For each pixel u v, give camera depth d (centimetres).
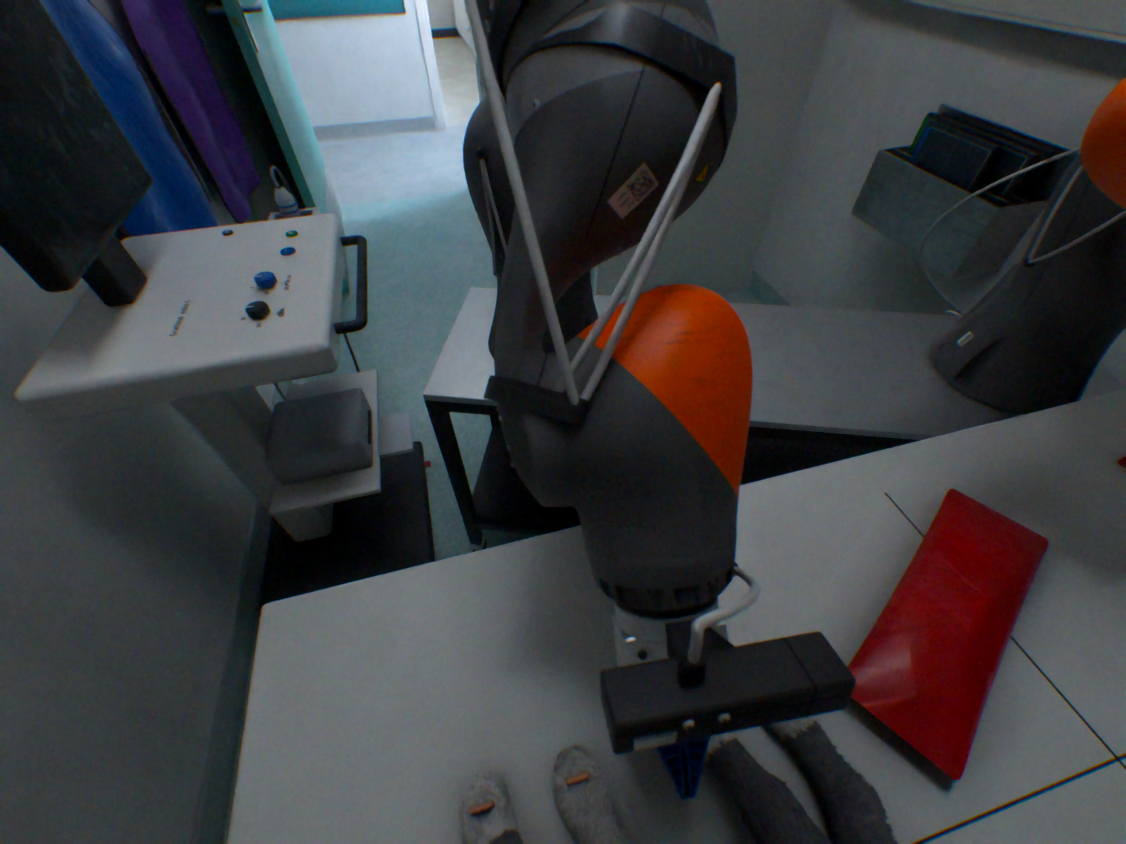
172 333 69.7
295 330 70.0
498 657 45.3
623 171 25.3
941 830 36.7
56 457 78.2
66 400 63.7
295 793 38.5
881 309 160.5
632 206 27.0
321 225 92.4
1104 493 57.0
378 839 36.6
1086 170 35.9
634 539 28.1
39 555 71.8
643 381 25.7
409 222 281.7
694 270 214.7
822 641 25.1
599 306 106.1
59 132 61.9
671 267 210.1
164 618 94.4
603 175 25.4
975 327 85.3
